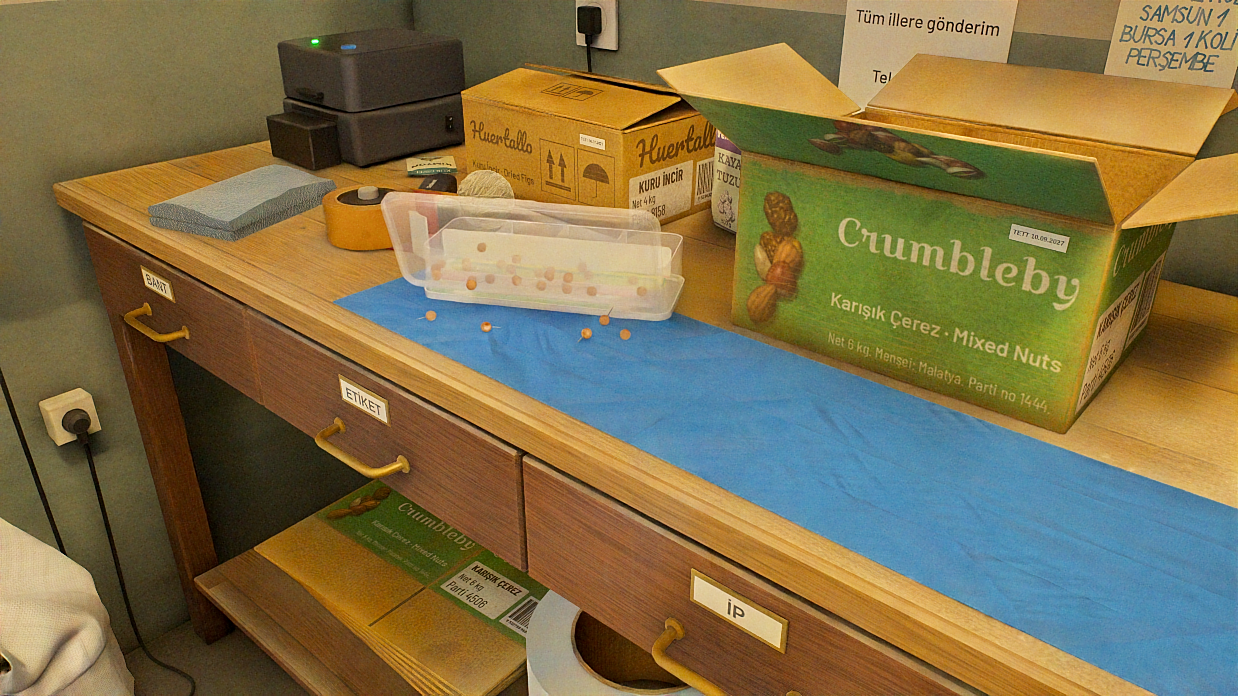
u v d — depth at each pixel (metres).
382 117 1.401
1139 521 0.635
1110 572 0.588
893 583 0.580
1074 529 0.627
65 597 1.119
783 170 0.816
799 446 0.719
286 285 1.006
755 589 0.645
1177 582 0.579
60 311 1.425
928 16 1.104
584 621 1.303
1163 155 0.829
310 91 1.397
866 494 0.663
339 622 1.535
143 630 1.699
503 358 0.850
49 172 1.356
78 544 1.558
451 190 1.210
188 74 1.461
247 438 1.741
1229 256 0.982
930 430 0.740
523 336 0.891
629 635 0.765
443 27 1.689
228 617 1.570
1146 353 0.864
